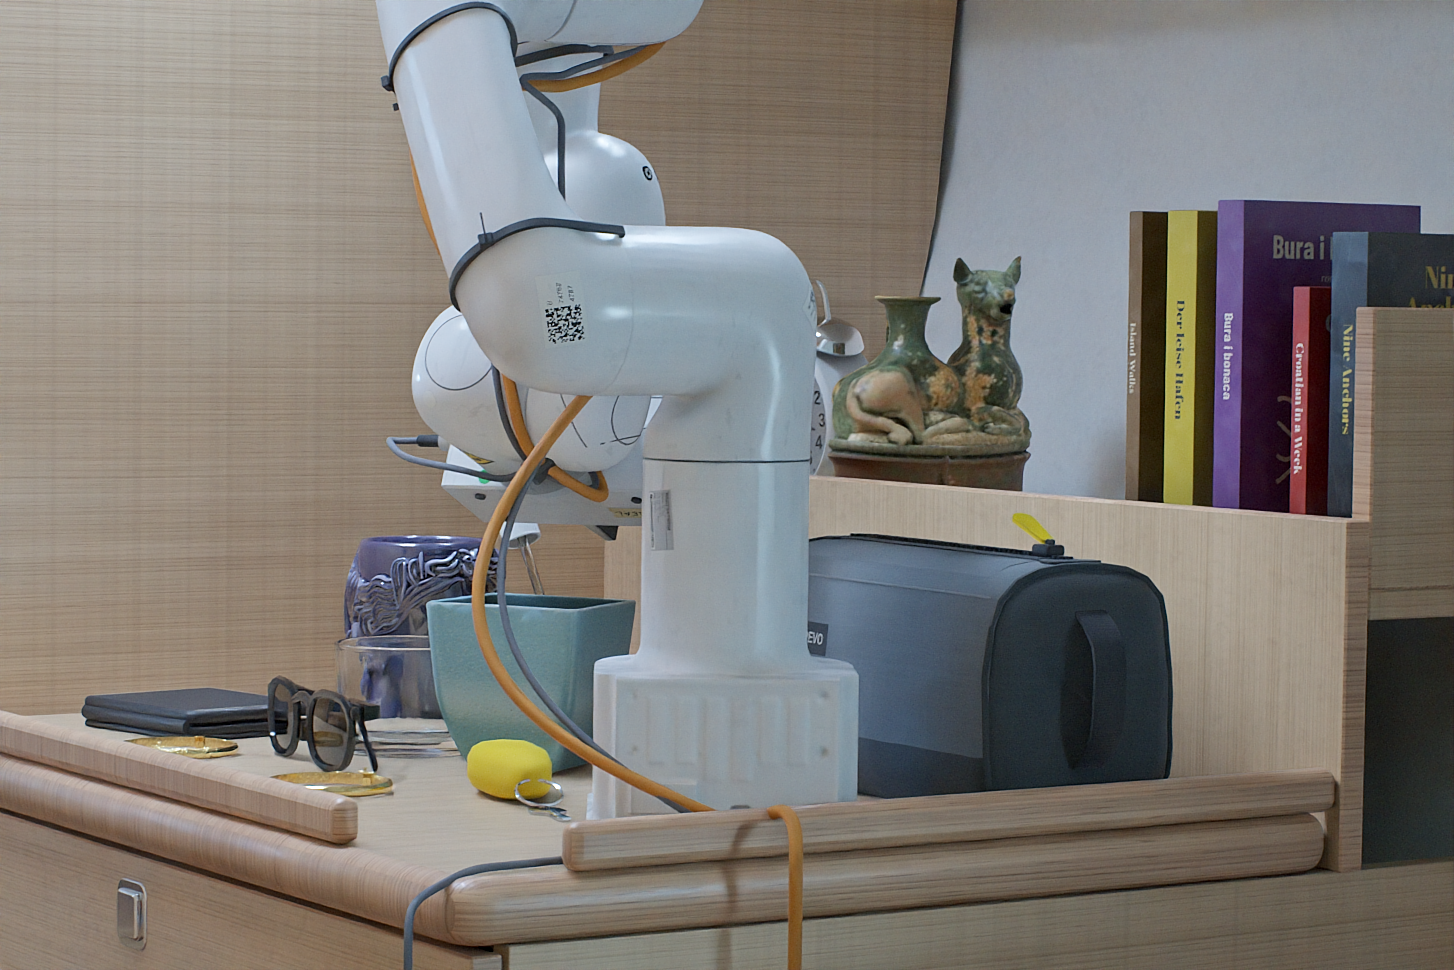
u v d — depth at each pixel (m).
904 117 2.683
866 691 1.995
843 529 2.343
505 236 1.833
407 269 2.486
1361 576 1.977
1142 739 1.944
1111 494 2.470
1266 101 2.427
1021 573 1.920
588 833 1.746
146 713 2.252
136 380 2.390
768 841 1.797
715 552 1.882
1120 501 2.127
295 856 1.841
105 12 2.367
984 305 2.407
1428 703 2.197
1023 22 2.649
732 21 2.605
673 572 1.890
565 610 2.066
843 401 2.380
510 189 1.839
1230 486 2.098
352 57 2.457
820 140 2.647
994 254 2.640
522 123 1.856
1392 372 1.981
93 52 2.364
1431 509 2.000
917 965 1.848
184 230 2.402
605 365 1.845
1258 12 2.437
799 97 2.636
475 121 1.856
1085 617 1.918
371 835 1.856
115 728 2.276
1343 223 2.122
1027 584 1.913
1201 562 2.067
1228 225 2.095
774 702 1.847
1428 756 2.189
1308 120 2.392
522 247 1.830
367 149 2.466
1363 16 2.352
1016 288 2.608
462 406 2.066
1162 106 2.515
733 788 1.850
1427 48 2.302
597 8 1.951
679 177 2.589
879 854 1.834
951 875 1.850
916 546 2.038
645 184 2.045
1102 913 1.905
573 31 1.960
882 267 2.679
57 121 2.354
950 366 2.404
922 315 2.394
